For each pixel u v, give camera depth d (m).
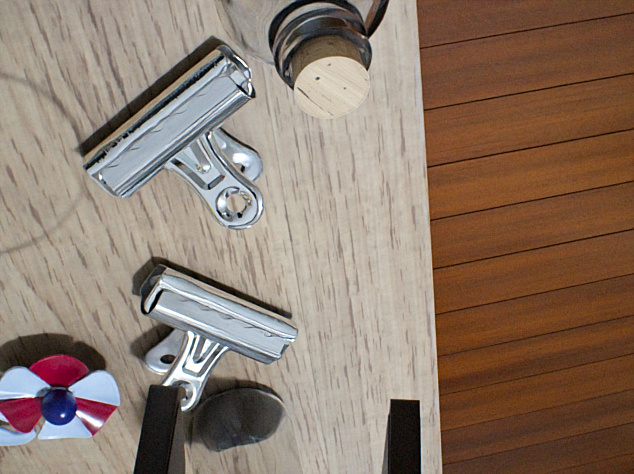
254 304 0.421
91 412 0.437
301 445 0.486
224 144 0.375
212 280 0.416
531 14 1.287
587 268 1.573
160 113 0.355
